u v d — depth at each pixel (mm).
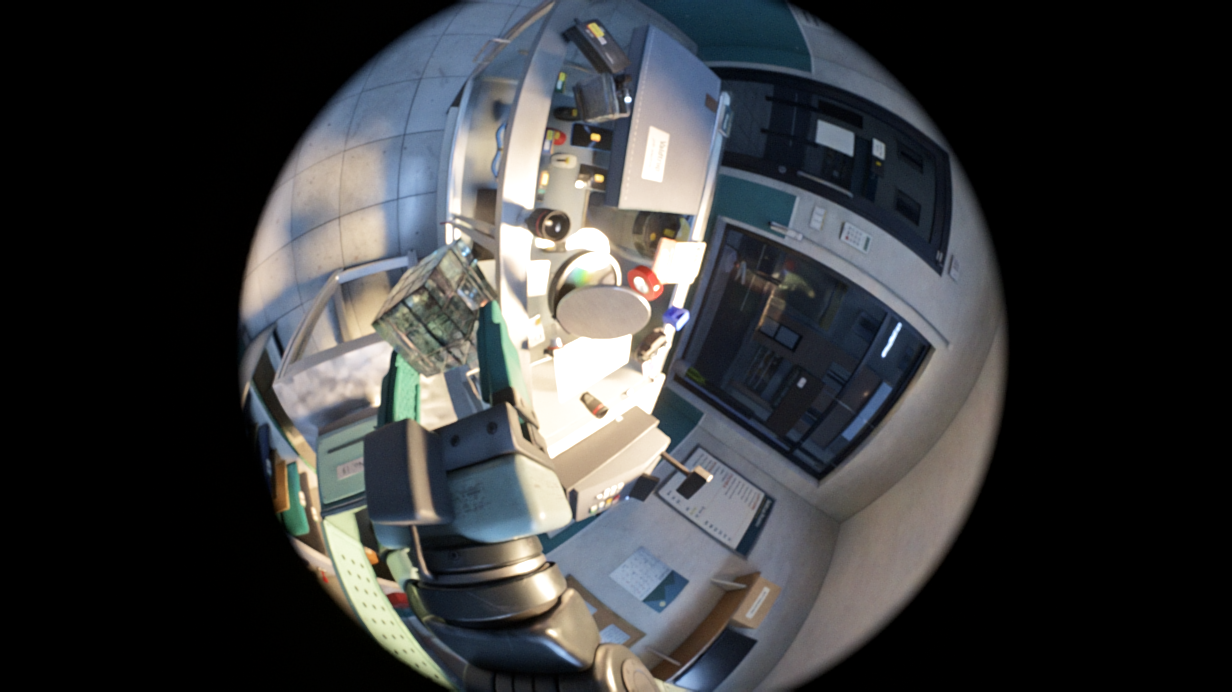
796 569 949
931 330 583
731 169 1243
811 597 676
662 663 447
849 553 776
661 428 2075
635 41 143
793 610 632
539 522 62
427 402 401
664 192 364
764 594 709
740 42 517
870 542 646
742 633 585
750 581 818
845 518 1173
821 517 1315
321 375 179
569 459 632
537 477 78
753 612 617
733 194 1315
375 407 260
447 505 55
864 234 799
